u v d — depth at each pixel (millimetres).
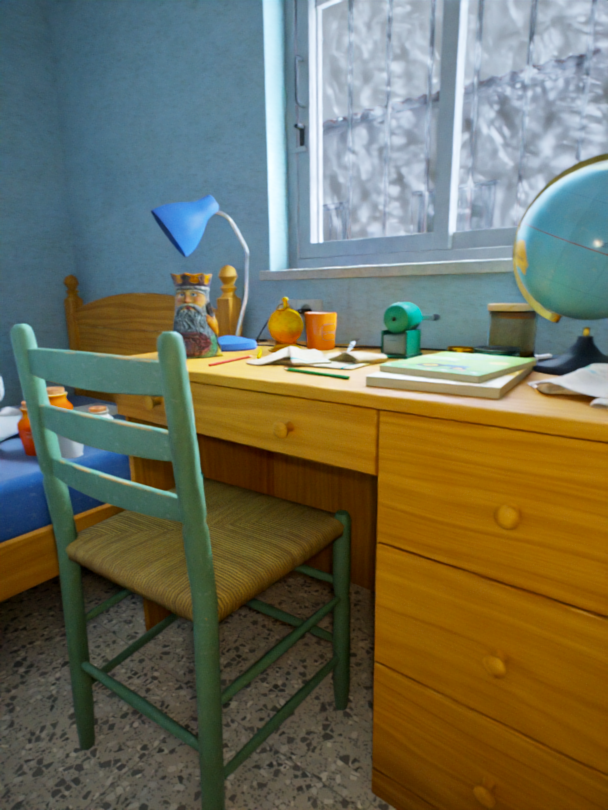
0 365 2006
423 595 744
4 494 1149
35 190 2028
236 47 1450
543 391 689
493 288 1139
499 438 630
